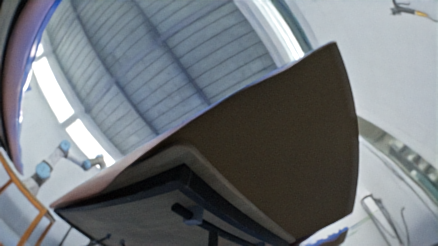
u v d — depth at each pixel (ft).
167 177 0.767
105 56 5.830
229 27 5.496
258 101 0.747
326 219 1.357
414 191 1.564
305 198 1.088
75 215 1.661
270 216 1.191
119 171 0.715
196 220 0.870
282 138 0.831
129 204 1.082
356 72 3.255
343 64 0.653
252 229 0.968
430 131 1.120
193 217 0.895
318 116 0.776
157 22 5.362
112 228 1.525
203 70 6.218
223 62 6.093
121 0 4.747
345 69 0.663
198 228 1.200
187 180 0.748
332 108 0.755
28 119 3.757
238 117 0.782
